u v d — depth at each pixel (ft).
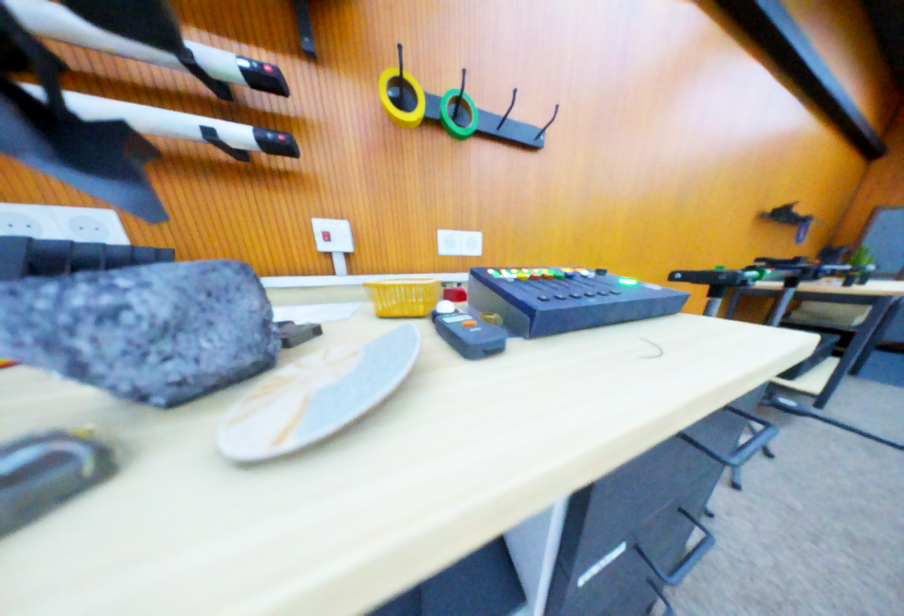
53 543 0.225
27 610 0.180
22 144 0.242
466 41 1.702
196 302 0.435
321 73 1.436
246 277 0.515
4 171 1.092
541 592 0.778
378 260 1.895
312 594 0.200
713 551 1.992
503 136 1.960
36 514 0.246
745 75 3.139
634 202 2.967
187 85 1.238
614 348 0.744
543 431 0.372
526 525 0.816
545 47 1.947
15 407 0.450
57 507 0.259
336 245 1.633
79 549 0.220
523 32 1.843
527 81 1.967
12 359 0.312
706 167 3.388
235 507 0.257
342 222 1.608
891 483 2.595
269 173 1.472
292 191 1.544
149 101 1.203
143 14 0.370
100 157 0.385
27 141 0.243
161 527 0.238
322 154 1.552
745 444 0.641
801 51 3.204
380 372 0.441
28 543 0.225
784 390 4.535
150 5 0.363
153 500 0.266
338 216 1.692
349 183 1.661
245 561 0.209
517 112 2.010
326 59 1.427
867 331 3.450
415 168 1.809
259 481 0.288
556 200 2.454
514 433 0.368
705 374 0.561
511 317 0.937
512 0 1.746
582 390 0.493
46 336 0.320
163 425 0.394
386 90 1.428
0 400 0.475
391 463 0.313
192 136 1.146
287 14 1.310
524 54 1.894
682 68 2.639
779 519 2.238
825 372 4.674
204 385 0.460
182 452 0.335
